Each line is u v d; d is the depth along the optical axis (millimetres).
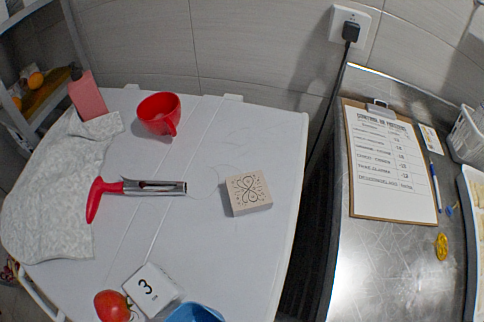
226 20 447
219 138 450
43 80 566
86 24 504
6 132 747
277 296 261
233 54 521
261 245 312
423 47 320
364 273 244
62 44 586
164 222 335
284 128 467
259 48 488
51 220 274
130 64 622
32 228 279
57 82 550
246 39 477
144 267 233
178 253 303
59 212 290
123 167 405
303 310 355
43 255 235
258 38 467
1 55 562
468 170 296
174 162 412
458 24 217
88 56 623
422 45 318
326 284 260
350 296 225
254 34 461
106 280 261
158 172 398
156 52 565
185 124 478
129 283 216
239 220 339
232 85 603
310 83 525
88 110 458
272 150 429
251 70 546
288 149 430
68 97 874
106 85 733
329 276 262
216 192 372
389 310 197
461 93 338
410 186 326
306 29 413
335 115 480
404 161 364
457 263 209
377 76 415
